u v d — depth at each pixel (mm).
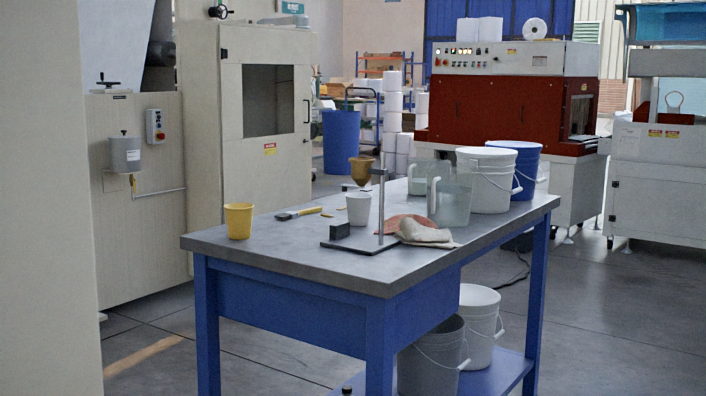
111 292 3432
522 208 2288
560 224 5081
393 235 1893
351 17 17925
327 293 1624
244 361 2971
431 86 5666
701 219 4506
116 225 3407
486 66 5309
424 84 12642
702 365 3000
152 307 3613
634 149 4709
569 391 2739
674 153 4565
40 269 339
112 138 3176
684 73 4722
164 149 3607
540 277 2550
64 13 333
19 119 320
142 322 3409
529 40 5365
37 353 344
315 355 3044
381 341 1540
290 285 1690
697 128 4460
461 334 2250
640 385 2800
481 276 4241
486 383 2419
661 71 4805
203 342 1907
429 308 1821
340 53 18177
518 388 2758
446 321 2408
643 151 4677
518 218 2150
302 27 4381
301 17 4378
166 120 3594
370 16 17582
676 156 4561
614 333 3352
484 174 2156
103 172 3296
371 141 9886
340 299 1604
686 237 4589
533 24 5334
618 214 4813
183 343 3153
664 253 4842
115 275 3440
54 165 339
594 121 5432
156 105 3525
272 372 2868
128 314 3506
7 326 328
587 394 2716
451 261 1745
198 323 1906
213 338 1916
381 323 1532
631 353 3117
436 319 1869
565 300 3822
